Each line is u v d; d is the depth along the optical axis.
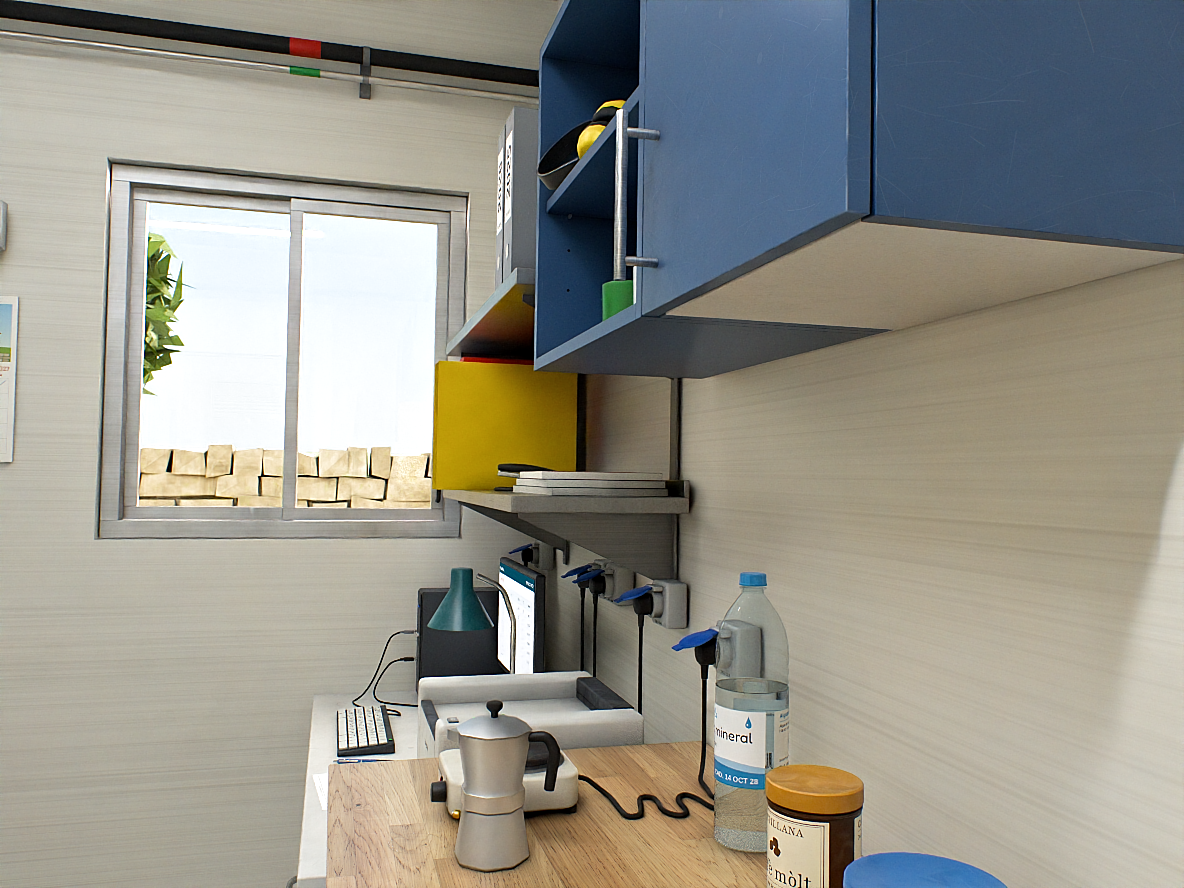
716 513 1.546
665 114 0.918
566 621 2.504
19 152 2.404
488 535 2.697
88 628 2.413
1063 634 0.810
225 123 2.540
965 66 0.611
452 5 2.716
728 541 1.497
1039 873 0.830
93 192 2.447
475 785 1.041
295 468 2.609
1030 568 0.850
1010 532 0.876
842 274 0.761
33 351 2.399
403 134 2.667
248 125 2.555
